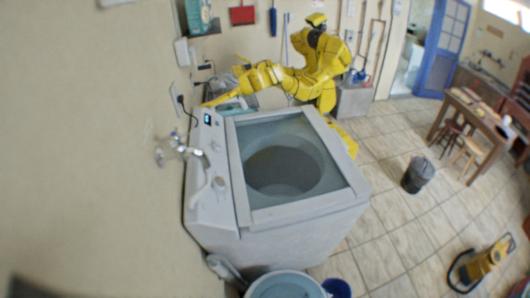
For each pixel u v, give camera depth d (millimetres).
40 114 113
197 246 583
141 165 343
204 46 1910
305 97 969
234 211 600
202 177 597
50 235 102
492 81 1974
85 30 177
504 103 1817
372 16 2000
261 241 641
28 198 87
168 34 614
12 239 56
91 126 204
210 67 796
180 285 363
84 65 186
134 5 327
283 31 2004
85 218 162
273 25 1873
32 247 75
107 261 175
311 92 963
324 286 1119
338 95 2340
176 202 500
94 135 209
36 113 107
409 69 3467
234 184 663
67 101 156
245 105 1109
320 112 1467
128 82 322
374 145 2161
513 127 1570
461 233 1193
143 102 389
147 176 361
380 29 2136
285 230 616
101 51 225
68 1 126
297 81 909
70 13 137
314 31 1089
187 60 725
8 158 70
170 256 368
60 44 133
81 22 165
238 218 568
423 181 1440
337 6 1879
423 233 1302
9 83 68
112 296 154
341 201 596
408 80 3246
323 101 1329
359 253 1284
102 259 167
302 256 923
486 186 1491
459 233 1201
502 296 541
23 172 86
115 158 256
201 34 825
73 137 166
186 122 784
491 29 1722
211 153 712
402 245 1267
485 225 1155
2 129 64
